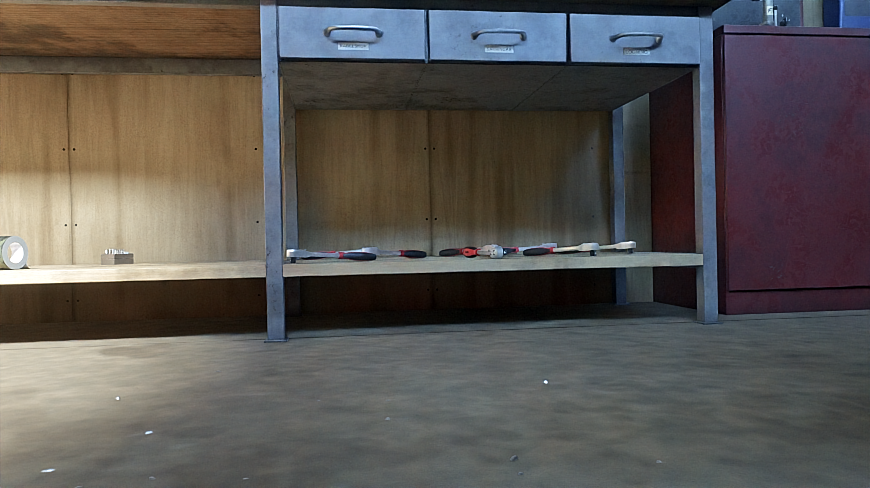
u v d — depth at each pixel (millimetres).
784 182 1973
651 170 2417
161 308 2204
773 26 1965
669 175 2285
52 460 738
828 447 725
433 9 1671
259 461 720
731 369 1162
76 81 2166
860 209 2007
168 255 2207
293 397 1020
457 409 925
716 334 1582
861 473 644
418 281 2321
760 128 1962
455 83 1884
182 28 1857
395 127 2309
